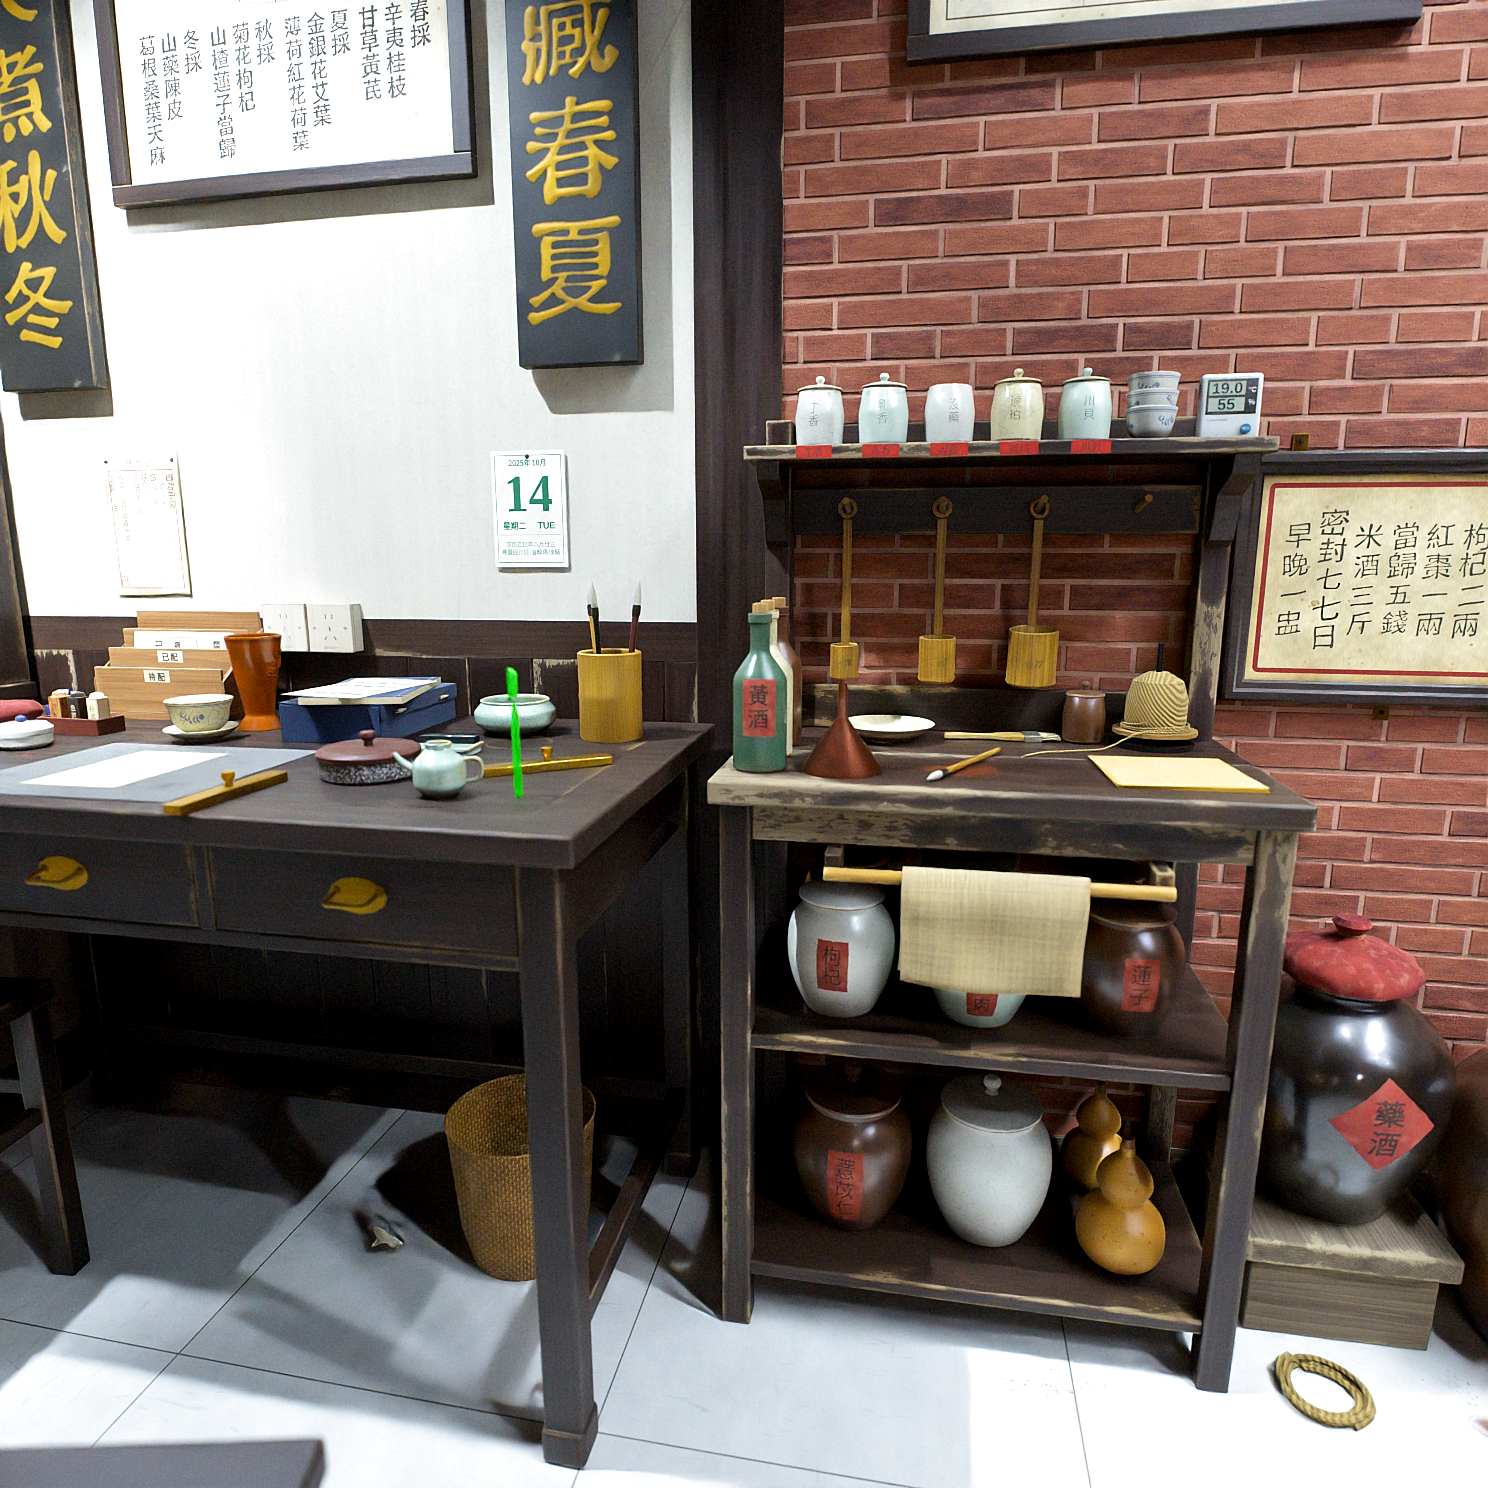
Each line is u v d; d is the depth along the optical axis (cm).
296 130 151.5
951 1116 133.3
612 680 138.1
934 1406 120.2
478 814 101.3
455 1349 129.0
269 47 149.8
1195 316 134.0
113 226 162.0
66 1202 139.8
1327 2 121.6
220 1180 164.1
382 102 148.1
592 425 153.0
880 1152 133.2
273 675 150.6
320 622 165.1
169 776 117.9
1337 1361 126.3
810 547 150.2
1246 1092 113.5
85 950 181.0
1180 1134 157.2
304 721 139.9
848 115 137.3
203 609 172.9
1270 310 131.9
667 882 155.2
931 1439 115.6
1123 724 136.8
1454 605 133.9
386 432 159.8
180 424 166.7
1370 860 143.4
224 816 100.6
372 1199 159.5
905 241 139.1
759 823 119.5
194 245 159.9
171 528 170.5
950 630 148.6
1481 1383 122.5
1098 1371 125.3
